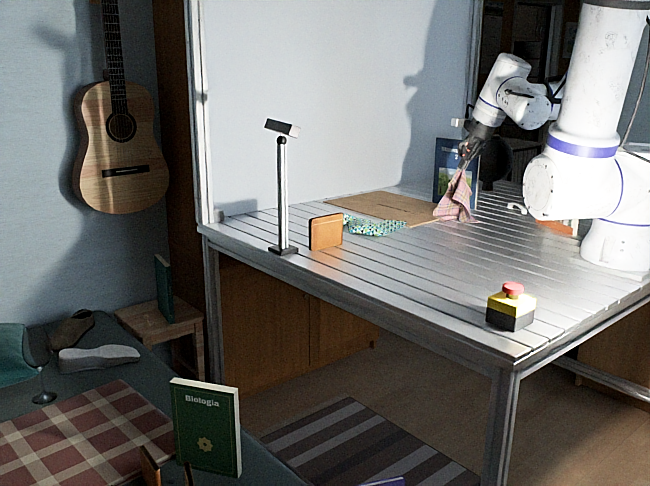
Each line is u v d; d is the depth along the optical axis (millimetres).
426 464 2130
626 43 1203
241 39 1821
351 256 1563
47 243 2202
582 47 1246
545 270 1470
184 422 1411
